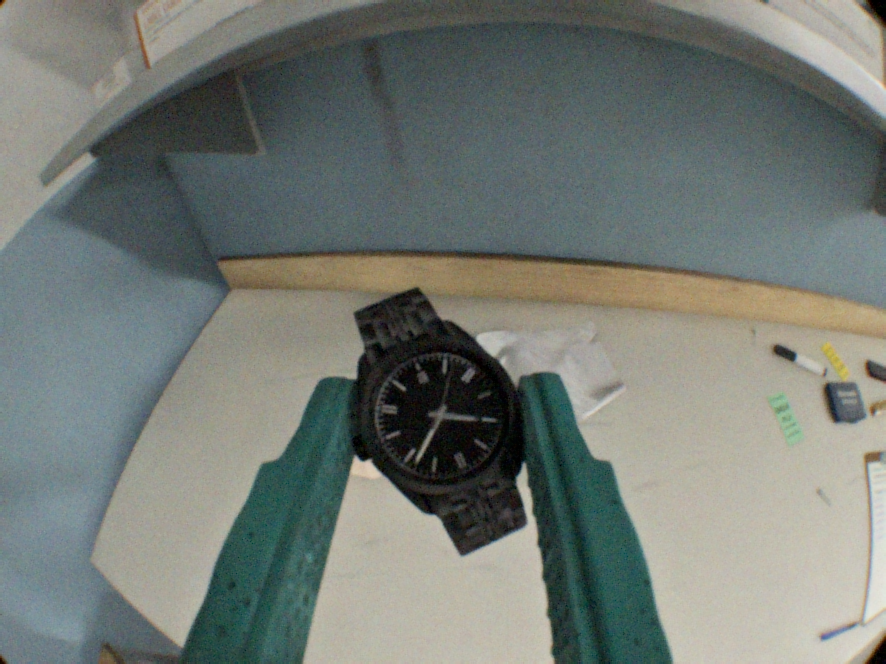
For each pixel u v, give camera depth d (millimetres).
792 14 72
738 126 302
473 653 273
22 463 254
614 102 348
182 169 542
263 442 480
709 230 428
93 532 371
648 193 423
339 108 431
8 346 251
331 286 675
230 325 665
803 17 67
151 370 566
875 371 317
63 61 212
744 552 268
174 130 327
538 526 68
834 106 187
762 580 231
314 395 93
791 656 124
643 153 385
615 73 320
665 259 489
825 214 311
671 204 423
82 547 334
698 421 404
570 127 391
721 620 221
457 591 325
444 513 84
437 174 485
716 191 382
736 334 482
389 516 394
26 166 232
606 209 461
